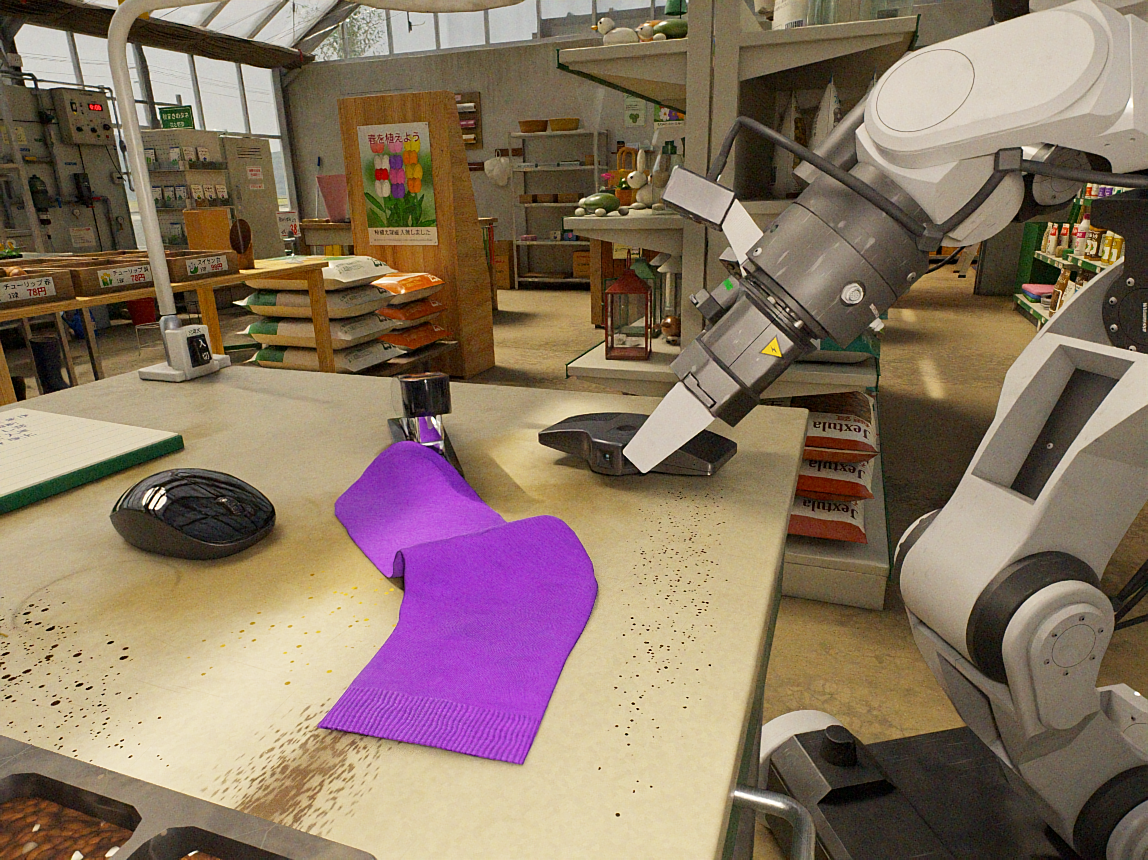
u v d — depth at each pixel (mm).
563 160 7271
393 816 236
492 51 7187
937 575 749
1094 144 362
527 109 7242
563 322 5609
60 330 3720
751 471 509
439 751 263
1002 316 5363
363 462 546
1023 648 674
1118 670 1528
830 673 1544
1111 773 819
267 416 666
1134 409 640
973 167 400
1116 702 964
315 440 598
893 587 1861
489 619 337
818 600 1809
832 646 1633
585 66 1629
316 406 693
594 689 293
